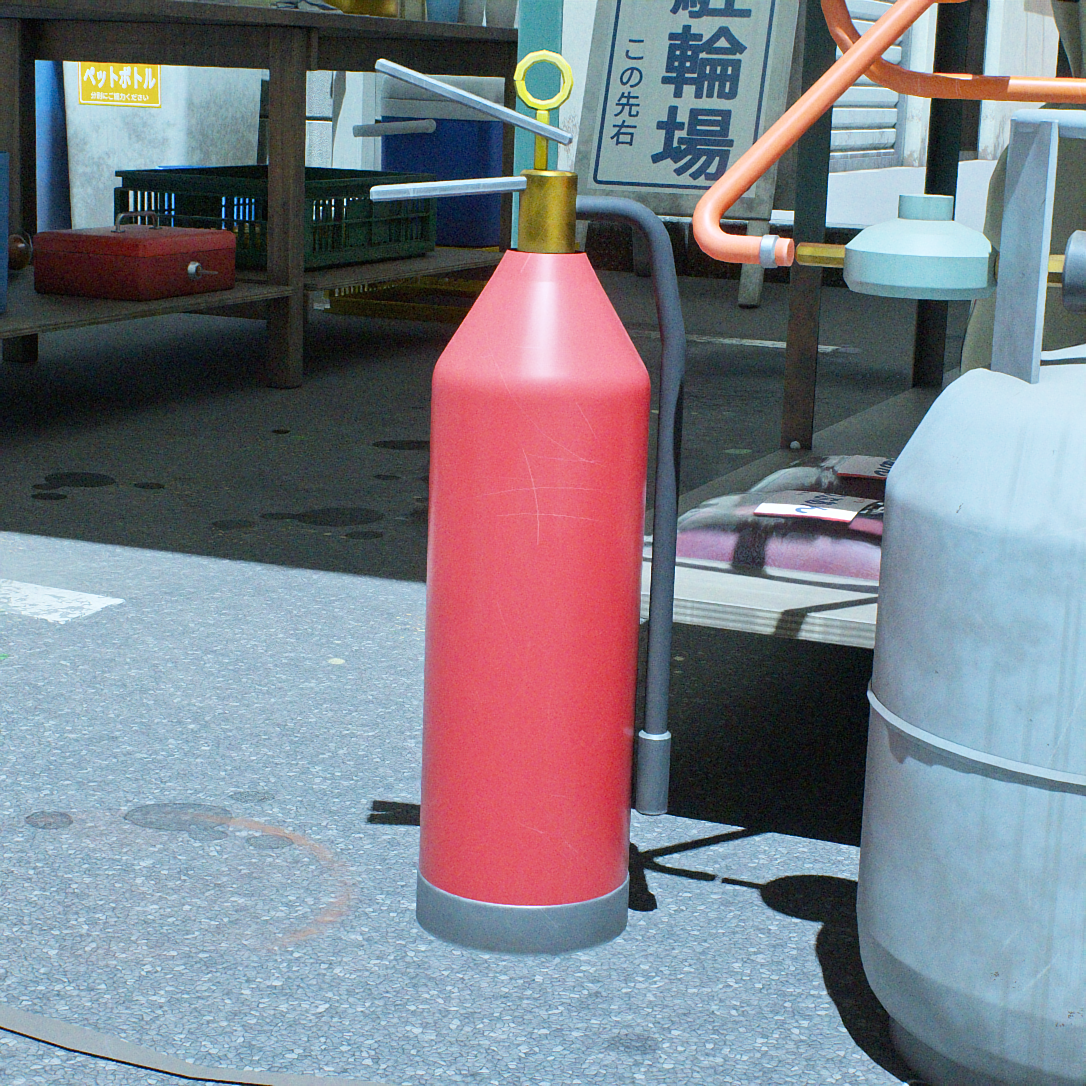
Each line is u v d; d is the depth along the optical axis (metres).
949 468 1.081
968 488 1.063
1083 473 1.025
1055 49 12.932
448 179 4.563
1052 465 1.035
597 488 1.245
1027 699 1.041
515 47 4.216
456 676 1.274
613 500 1.254
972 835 1.072
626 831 1.323
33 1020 1.176
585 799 1.283
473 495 1.248
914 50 10.118
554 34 1.420
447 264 3.982
